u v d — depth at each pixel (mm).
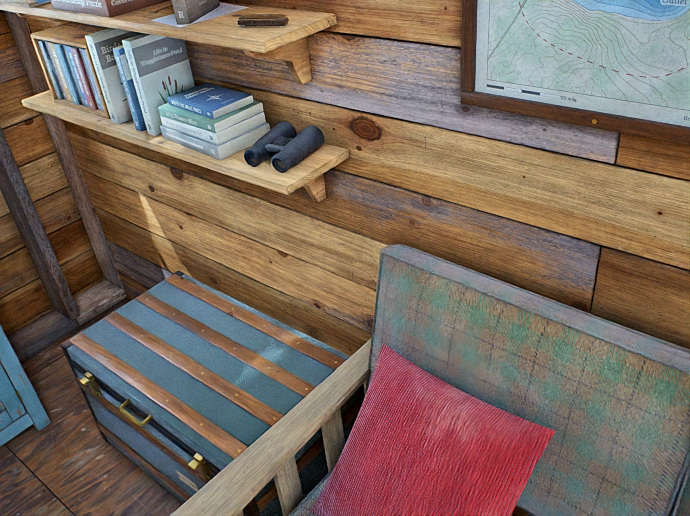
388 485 1220
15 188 2287
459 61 1153
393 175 1399
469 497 1140
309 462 1654
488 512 1128
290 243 1783
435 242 1415
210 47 1589
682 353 1062
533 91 1078
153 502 1916
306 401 1407
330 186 1552
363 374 1461
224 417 1596
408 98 1268
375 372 1351
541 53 1036
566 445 1165
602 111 1018
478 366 1239
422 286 1282
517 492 1142
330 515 1312
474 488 1139
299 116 1502
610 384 1076
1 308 2537
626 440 1085
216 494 1228
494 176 1227
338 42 1314
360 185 1482
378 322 1405
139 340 1870
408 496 1192
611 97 998
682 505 1079
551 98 1063
